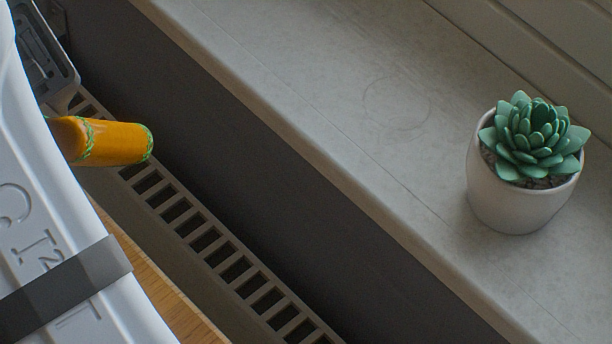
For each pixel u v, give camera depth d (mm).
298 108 873
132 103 1169
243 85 886
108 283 323
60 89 523
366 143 857
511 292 787
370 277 970
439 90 894
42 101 522
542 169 759
